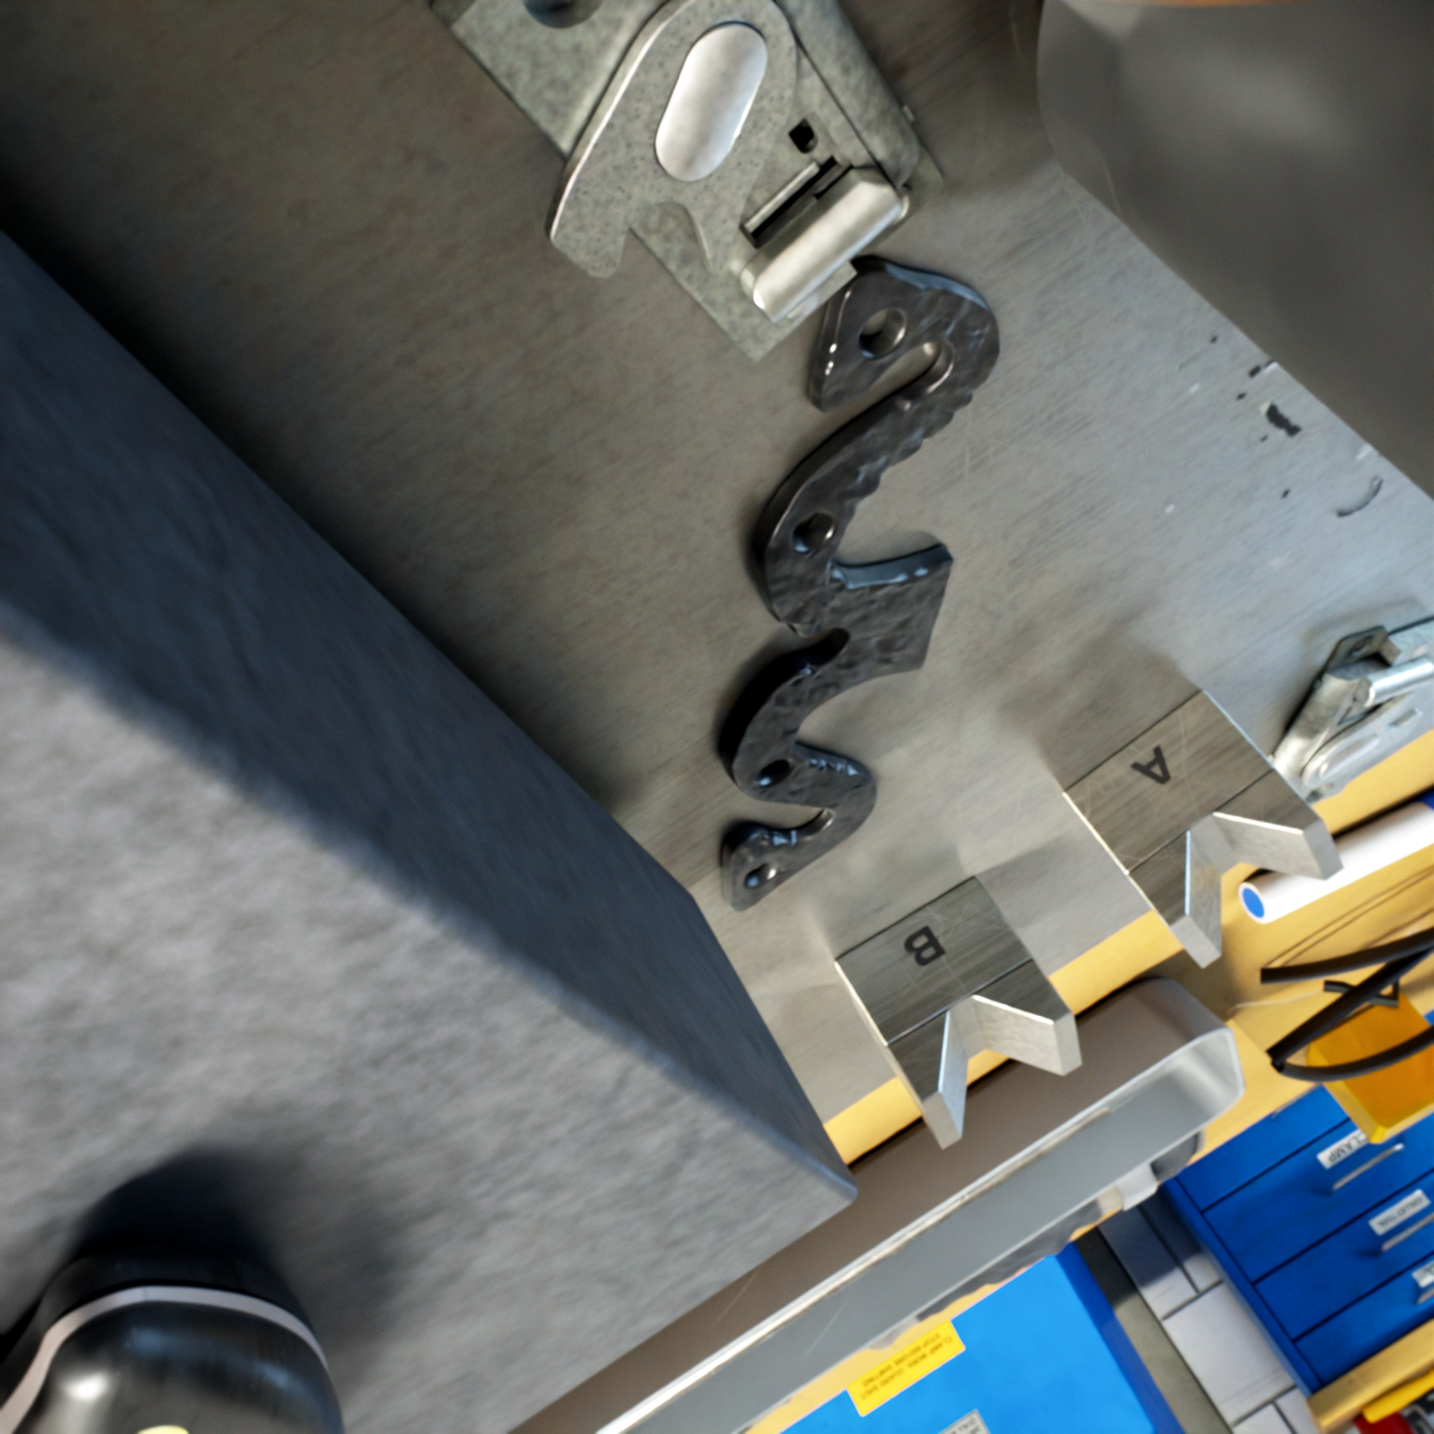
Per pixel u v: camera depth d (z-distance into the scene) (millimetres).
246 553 163
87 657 109
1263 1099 868
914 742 349
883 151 211
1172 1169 832
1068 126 208
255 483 188
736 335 223
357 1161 179
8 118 163
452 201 194
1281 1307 2408
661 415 237
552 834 222
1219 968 652
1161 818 390
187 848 126
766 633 292
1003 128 228
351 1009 155
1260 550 359
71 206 172
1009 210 241
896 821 373
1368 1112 788
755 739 308
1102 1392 1955
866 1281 702
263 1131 164
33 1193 152
